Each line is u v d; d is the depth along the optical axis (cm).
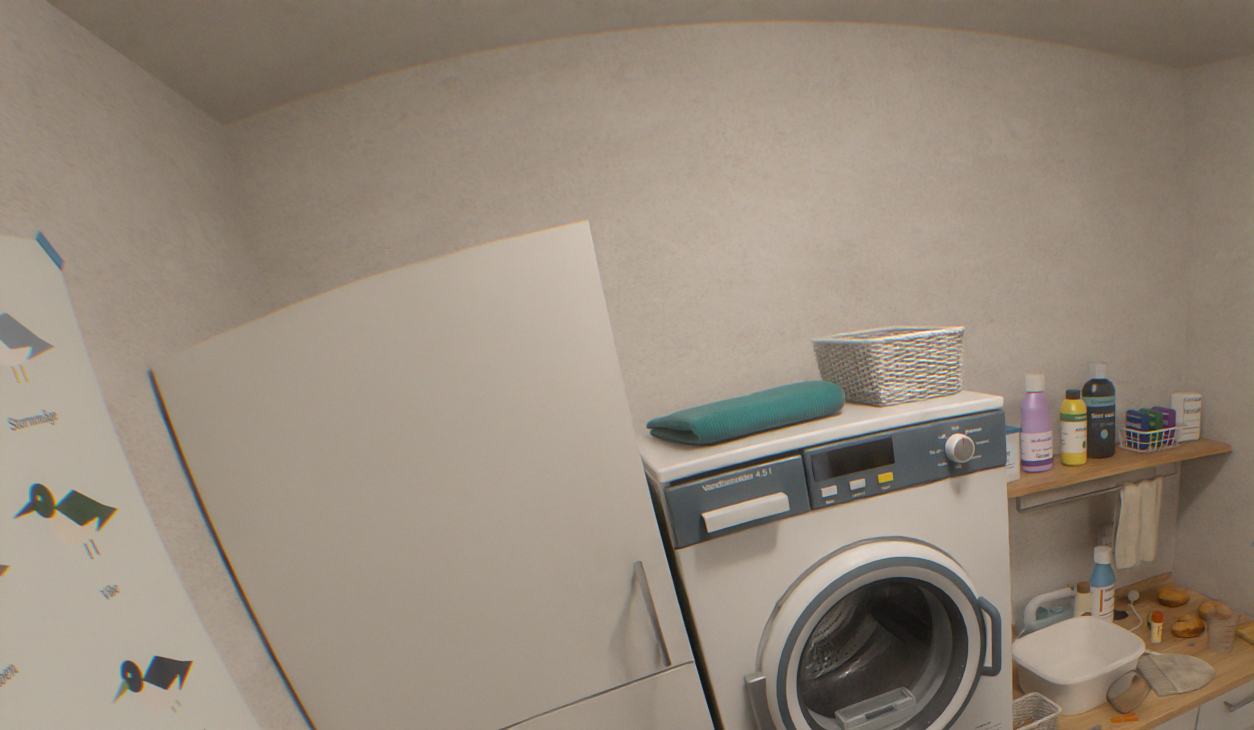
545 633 95.4
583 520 90.5
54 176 32.6
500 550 86.8
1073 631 195.6
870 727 135.8
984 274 156.0
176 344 60.0
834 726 135.5
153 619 51.3
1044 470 176.3
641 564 93.4
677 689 109.8
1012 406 178.5
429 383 72.3
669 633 104.7
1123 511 189.3
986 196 145.4
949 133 133.5
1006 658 141.5
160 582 53.5
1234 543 208.2
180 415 57.6
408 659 87.0
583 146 105.5
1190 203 166.8
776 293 138.2
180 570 57.9
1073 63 133.9
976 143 137.2
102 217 41.8
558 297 74.7
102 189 41.0
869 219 137.7
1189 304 184.9
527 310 73.7
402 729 90.9
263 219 83.7
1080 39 126.0
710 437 100.5
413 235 99.7
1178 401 189.0
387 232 97.0
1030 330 169.2
